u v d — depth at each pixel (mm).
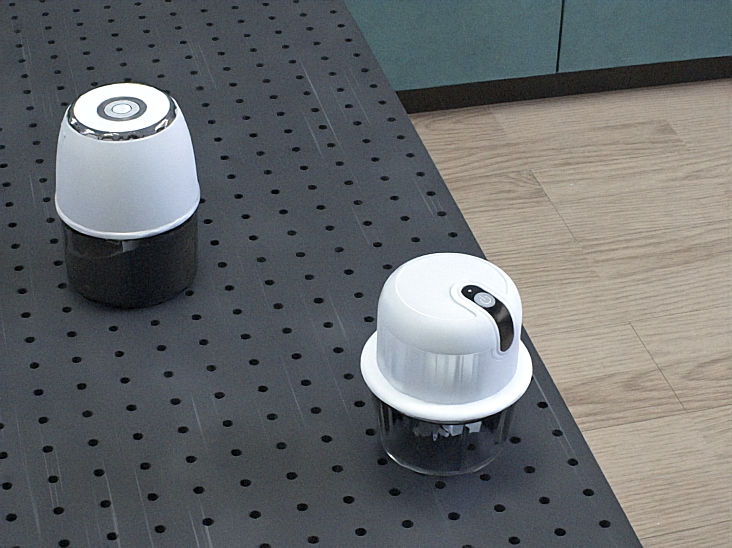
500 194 2418
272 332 997
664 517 1881
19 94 1222
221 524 864
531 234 2337
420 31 2439
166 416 933
